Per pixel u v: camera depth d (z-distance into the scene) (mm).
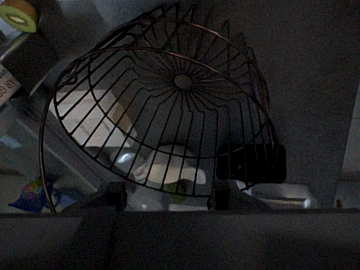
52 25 455
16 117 594
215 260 89
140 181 869
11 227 106
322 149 538
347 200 1966
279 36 375
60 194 976
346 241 97
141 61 470
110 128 581
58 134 693
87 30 446
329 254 91
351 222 107
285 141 546
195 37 408
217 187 154
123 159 777
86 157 773
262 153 559
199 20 384
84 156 771
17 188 3370
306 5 335
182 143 640
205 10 371
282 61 404
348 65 384
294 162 594
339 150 528
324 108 455
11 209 3148
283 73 420
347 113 452
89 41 463
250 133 552
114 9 403
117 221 109
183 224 107
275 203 747
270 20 360
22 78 437
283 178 527
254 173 551
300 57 392
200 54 430
